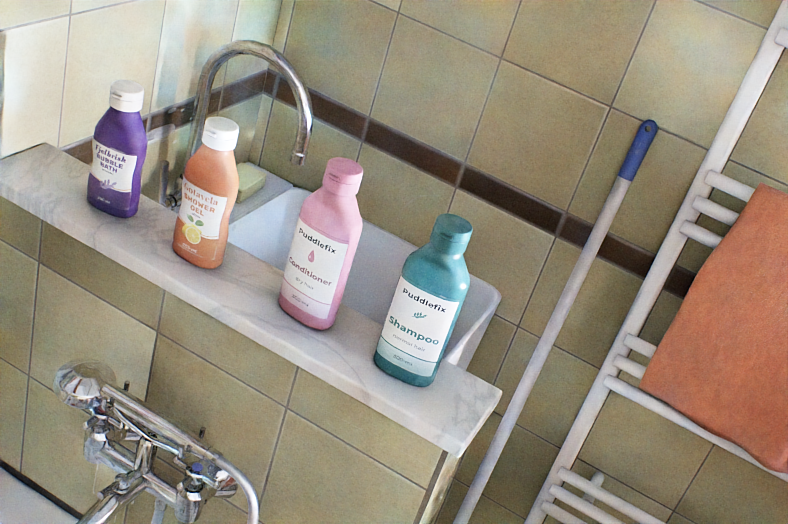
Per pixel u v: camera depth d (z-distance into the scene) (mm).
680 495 1749
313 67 1753
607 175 1580
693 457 1707
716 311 1451
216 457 1153
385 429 1108
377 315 1869
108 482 1383
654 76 1485
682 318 1482
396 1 1630
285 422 1176
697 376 1503
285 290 1131
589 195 1607
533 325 1751
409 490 1127
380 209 1805
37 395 1381
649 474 1761
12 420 1431
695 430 1560
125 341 1251
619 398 1729
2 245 1289
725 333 1451
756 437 1494
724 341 1456
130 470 1224
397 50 1664
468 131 1663
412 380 1089
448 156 1700
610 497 1690
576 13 1502
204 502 1213
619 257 1626
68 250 1234
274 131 1846
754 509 1692
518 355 1791
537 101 1586
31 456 1444
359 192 1811
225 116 1734
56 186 1235
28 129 1278
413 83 1675
